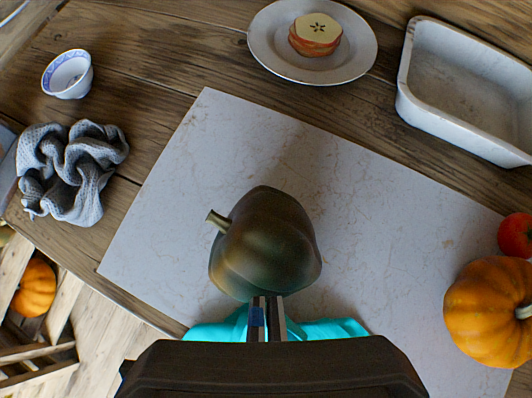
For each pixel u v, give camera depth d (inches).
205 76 15.10
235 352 3.92
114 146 13.64
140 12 17.12
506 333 8.07
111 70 15.79
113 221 12.92
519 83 13.33
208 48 15.73
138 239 12.58
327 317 11.40
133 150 13.92
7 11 18.63
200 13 16.69
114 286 12.05
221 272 8.80
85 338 42.98
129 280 12.06
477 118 13.79
